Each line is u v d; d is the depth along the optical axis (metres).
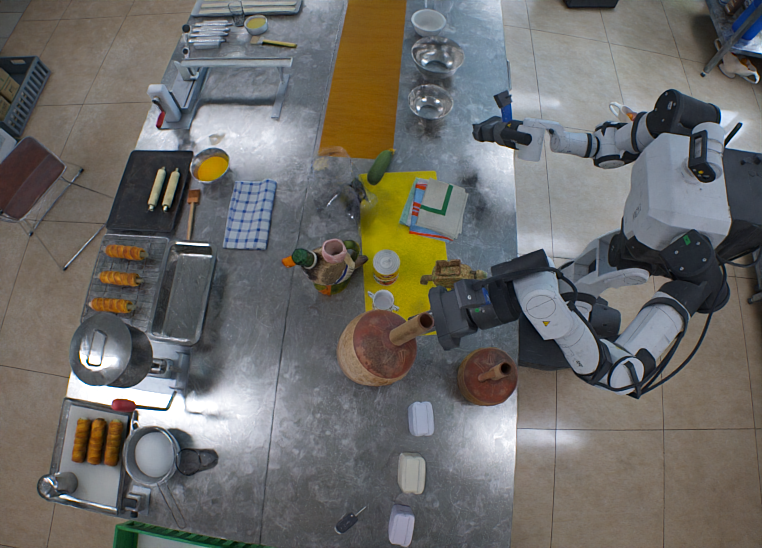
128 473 1.047
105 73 2.675
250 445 1.172
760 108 2.714
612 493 1.908
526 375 2.089
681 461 1.951
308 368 1.244
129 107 2.572
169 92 1.415
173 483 1.129
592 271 1.438
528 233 2.326
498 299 0.734
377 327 0.857
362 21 1.682
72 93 2.622
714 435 1.990
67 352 2.069
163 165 1.446
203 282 1.314
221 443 1.171
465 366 1.131
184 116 1.507
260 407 1.206
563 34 2.842
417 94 1.509
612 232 1.286
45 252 2.245
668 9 3.016
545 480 1.932
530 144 1.175
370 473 1.157
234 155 1.463
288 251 1.355
